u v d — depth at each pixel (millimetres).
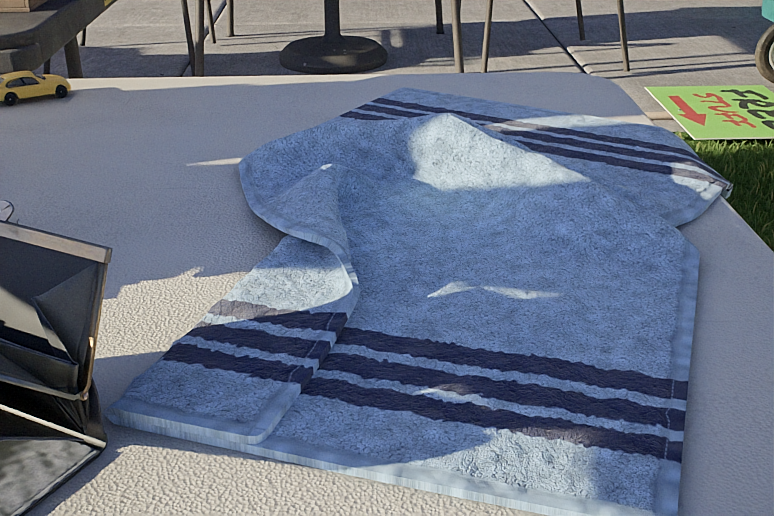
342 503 347
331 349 436
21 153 693
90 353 360
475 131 585
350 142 627
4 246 378
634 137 703
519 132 716
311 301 468
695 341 448
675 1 5005
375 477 357
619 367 420
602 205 540
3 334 380
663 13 4729
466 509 343
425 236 547
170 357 422
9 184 637
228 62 3902
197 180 642
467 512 342
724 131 2965
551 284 491
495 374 416
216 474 362
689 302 474
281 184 623
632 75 3679
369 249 531
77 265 362
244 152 692
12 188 631
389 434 377
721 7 4855
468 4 4968
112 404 392
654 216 537
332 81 865
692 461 367
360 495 350
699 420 391
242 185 625
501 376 414
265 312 459
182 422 378
